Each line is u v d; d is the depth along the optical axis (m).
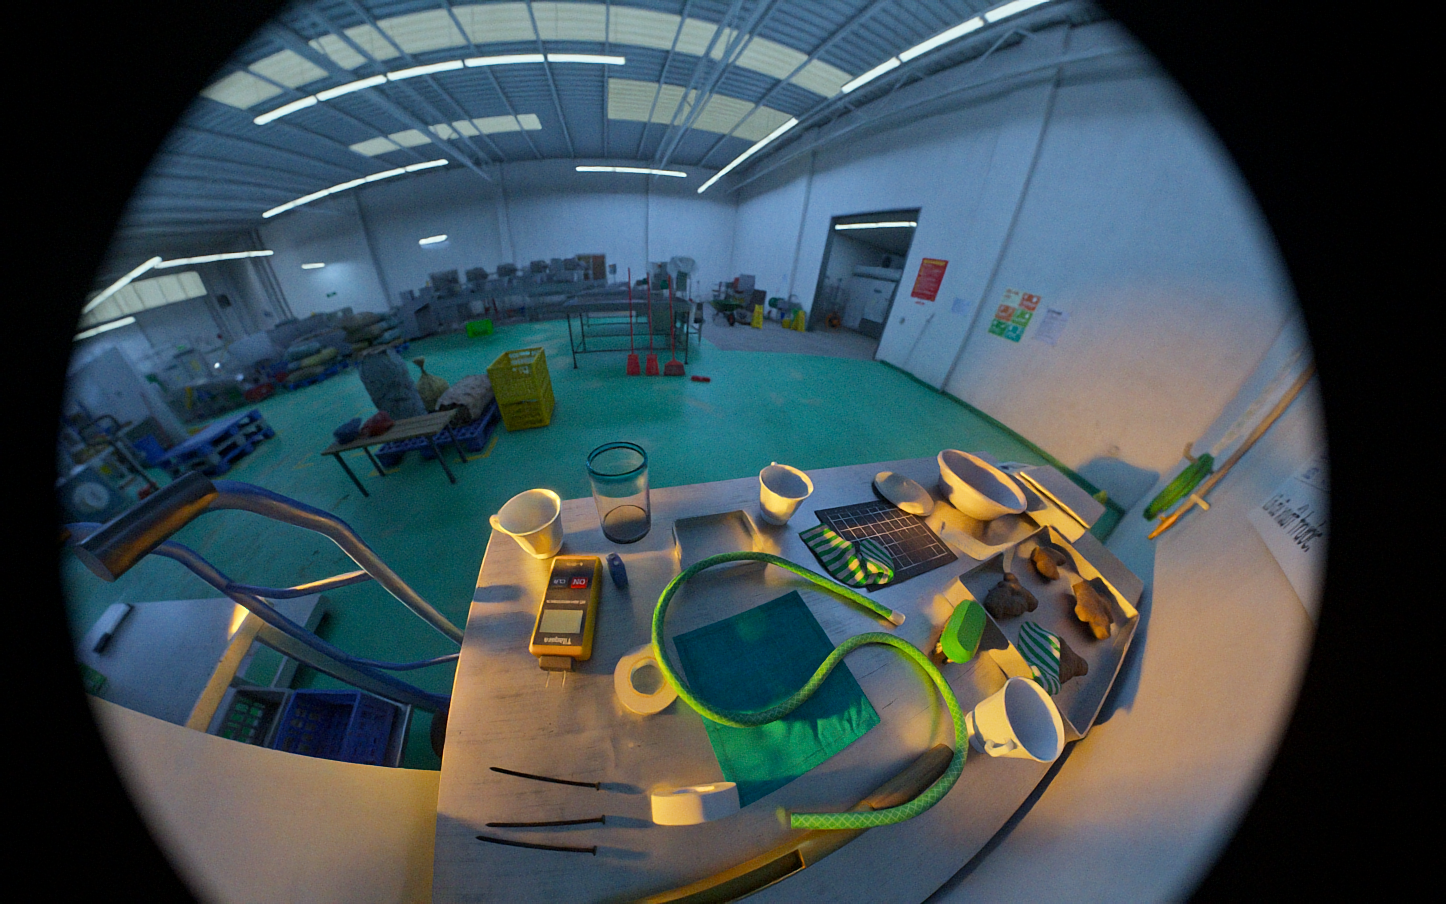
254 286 5.392
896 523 0.485
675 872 0.154
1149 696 0.144
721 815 0.152
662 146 6.779
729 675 0.290
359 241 6.559
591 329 6.092
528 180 7.681
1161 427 1.496
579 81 3.577
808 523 0.479
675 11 2.005
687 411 2.747
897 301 4.883
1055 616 0.321
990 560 0.392
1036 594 0.358
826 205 5.822
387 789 0.187
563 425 2.427
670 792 0.183
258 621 0.267
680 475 1.957
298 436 2.247
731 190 9.210
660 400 2.922
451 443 1.944
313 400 3.194
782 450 2.299
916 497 0.520
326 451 1.274
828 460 2.238
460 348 5.066
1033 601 0.319
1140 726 0.126
